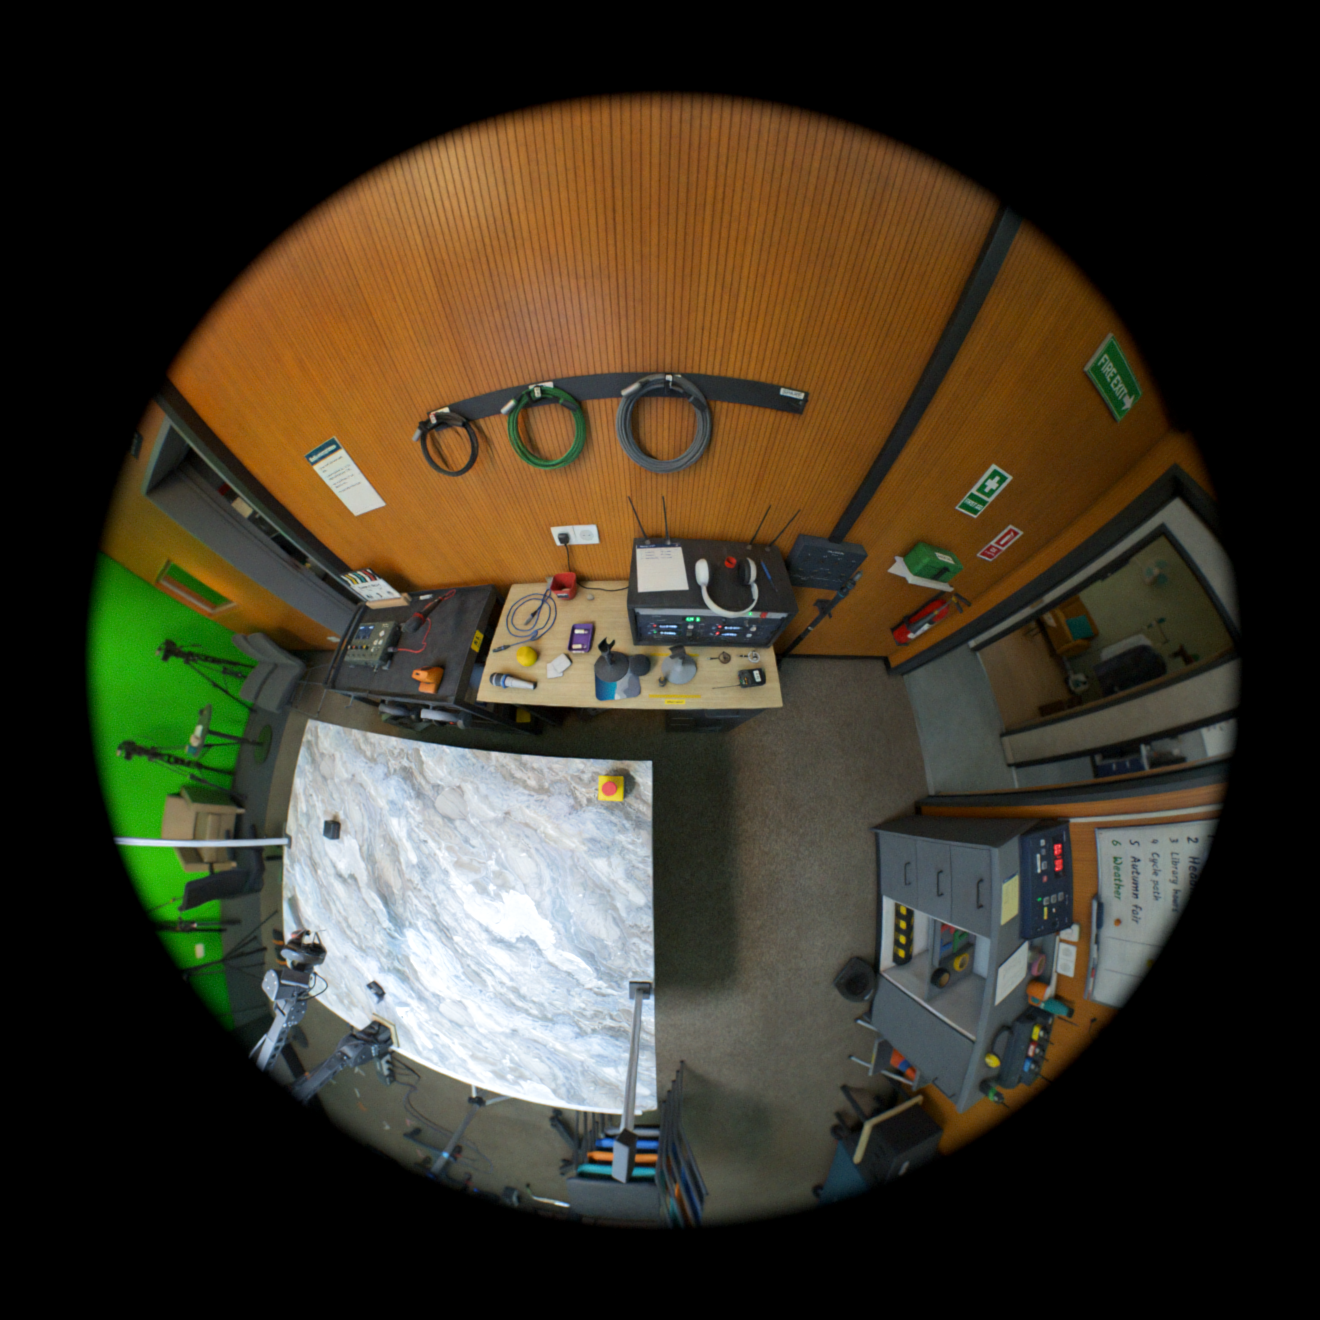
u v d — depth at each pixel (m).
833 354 0.328
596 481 0.686
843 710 1.687
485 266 0.159
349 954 0.327
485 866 0.579
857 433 0.487
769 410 0.481
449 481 0.607
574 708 1.544
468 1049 0.265
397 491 0.584
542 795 0.686
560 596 0.999
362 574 0.752
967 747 1.530
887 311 0.207
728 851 1.315
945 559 0.732
